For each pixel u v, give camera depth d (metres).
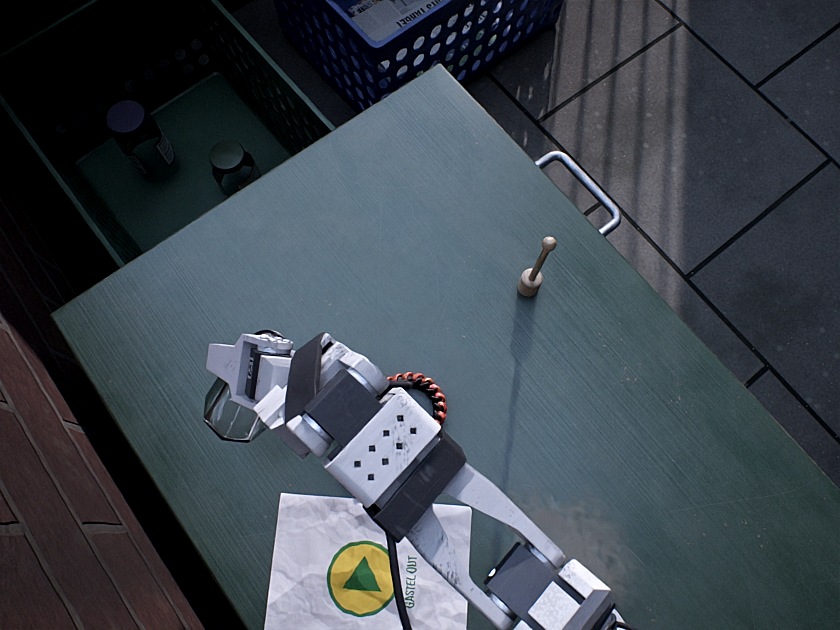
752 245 1.287
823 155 1.355
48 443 0.513
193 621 0.538
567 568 0.319
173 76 1.399
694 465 0.579
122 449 0.667
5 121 1.296
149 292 0.625
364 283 0.630
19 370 0.557
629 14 1.466
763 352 1.217
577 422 0.590
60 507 0.460
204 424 0.586
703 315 1.239
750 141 1.363
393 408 0.314
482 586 0.546
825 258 1.280
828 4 1.485
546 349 0.612
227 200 0.657
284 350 0.388
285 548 0.552
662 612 0.540
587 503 0.568
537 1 1.312
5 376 0.523
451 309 0.623
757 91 1.404
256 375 0.380
